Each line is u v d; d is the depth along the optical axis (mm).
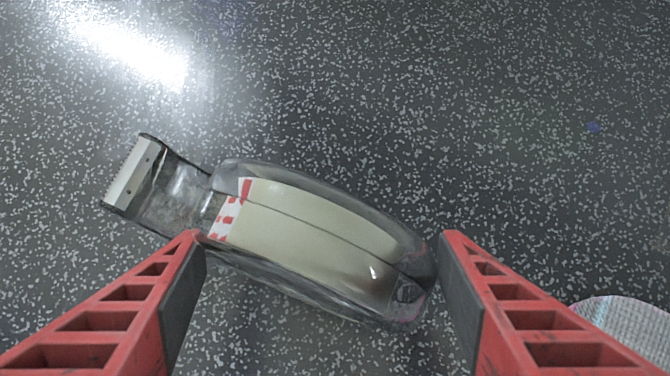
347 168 196
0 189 195
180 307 116
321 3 220
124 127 202
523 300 105
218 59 212
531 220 188
